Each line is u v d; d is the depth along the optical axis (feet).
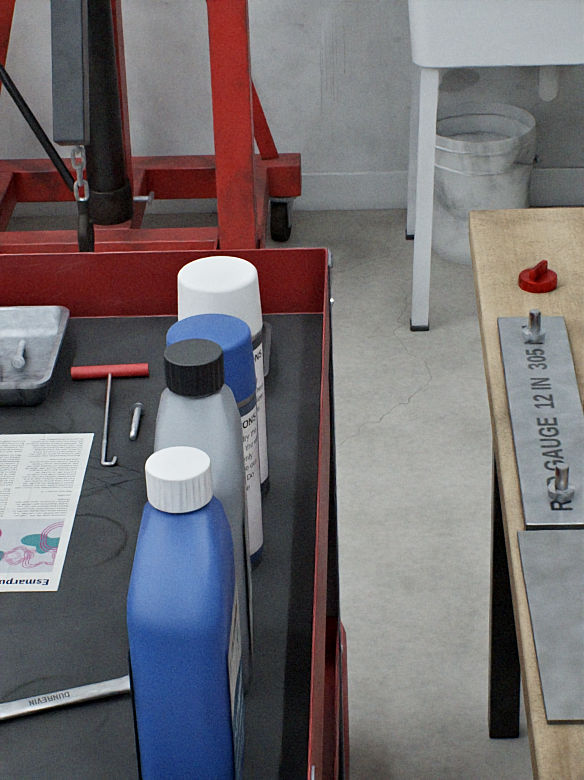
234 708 3.963
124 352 5.972
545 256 7.176
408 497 10.295
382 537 9.969
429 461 10.609
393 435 10.868
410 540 9.935
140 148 13.472
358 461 10.636
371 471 10.540
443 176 12.529
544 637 5.100
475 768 8.367
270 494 5.222
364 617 9.364
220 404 4.303
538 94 13.187
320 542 4.786
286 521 5.105
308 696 4.455
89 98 11.755
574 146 13.361
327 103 13.267
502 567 8.095
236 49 11.081
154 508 3.911
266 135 12.915
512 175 12.466
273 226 13.048
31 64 13.200
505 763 8.389
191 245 11.940
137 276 6.132
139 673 3.824
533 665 5.024
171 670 3.797
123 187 12.110
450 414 11.051
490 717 8.481
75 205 13.661
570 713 4.821
